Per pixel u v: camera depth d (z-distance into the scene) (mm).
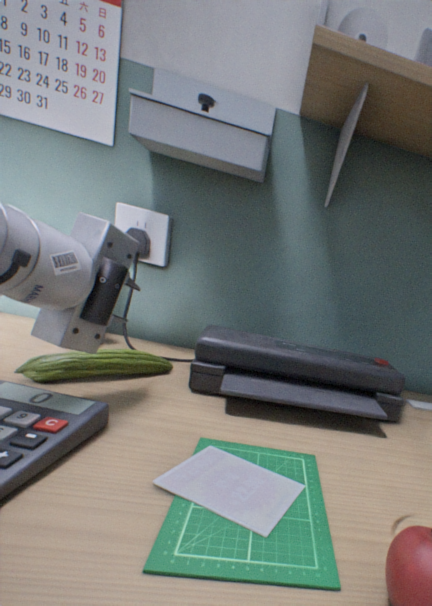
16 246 277
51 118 581
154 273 675
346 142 543
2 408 317
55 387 434
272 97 615
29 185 610
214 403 499
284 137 635
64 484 285
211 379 510
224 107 606
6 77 559
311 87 520
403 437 541
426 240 718
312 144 643
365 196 680
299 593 241
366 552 292
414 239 714
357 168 664
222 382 483
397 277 733
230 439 415
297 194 664
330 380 550
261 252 687
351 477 397
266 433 450
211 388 514
